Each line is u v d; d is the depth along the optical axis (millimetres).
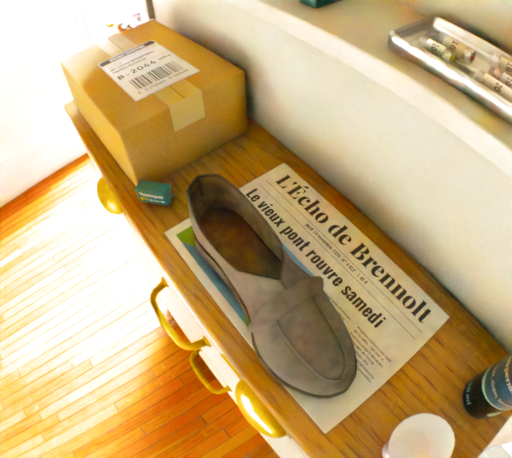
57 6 1321
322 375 328
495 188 295
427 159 353
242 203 435
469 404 317
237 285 382
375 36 218
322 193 510
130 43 581
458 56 194
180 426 1137
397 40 195
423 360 367
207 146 553
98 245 1586
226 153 563
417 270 434
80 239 1609
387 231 470
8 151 1599
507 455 953
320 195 503
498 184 290
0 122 1479
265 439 1024
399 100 344
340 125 442
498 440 418
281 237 467
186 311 602
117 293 1446
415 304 404
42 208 1728
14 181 1717
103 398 1191
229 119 546
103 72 529
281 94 509
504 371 264
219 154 562
